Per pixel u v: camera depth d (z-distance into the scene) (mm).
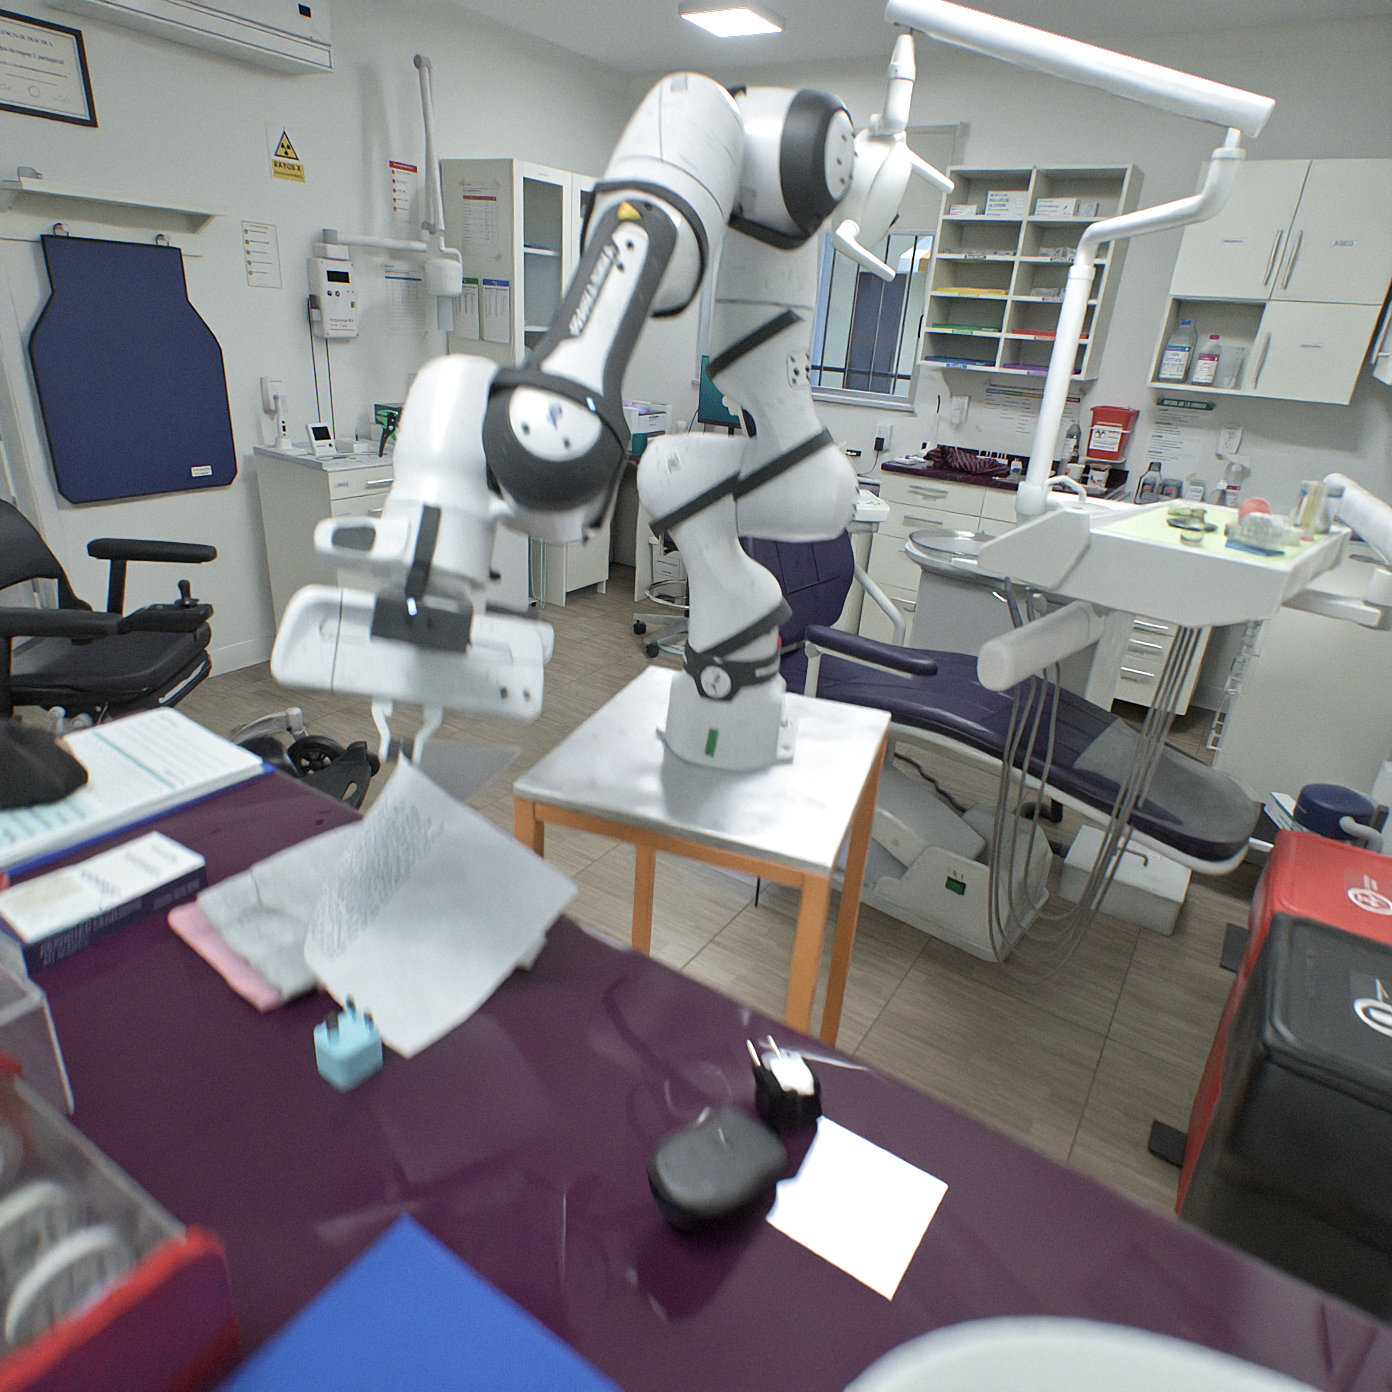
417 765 744
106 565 3151
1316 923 1335
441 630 633
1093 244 2322
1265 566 1495
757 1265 566
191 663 2392
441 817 706
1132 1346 405
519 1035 725
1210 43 3335
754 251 920
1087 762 2006
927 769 3265
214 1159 608
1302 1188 1142
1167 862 2574
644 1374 505
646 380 5063
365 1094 663
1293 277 3177
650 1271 558
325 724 3260
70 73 2707
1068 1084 1947
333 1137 629
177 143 2994
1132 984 2262
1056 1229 603
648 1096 679
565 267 4024
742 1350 520
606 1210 592
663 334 4919
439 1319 524
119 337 2957
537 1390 494
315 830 973
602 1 3460
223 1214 573
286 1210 578
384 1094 664
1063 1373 401
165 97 2931
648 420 4757
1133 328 3735
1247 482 3679
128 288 2942
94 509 3073
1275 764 2715
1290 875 1489
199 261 3143
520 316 3878
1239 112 1624
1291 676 2625
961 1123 677
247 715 3284
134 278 2949
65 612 2005
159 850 870
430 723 707
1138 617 3620
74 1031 700
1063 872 2558
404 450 702
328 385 3673
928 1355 388
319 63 3113
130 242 2913
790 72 4151
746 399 975
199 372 3197
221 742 1099
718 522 1027
